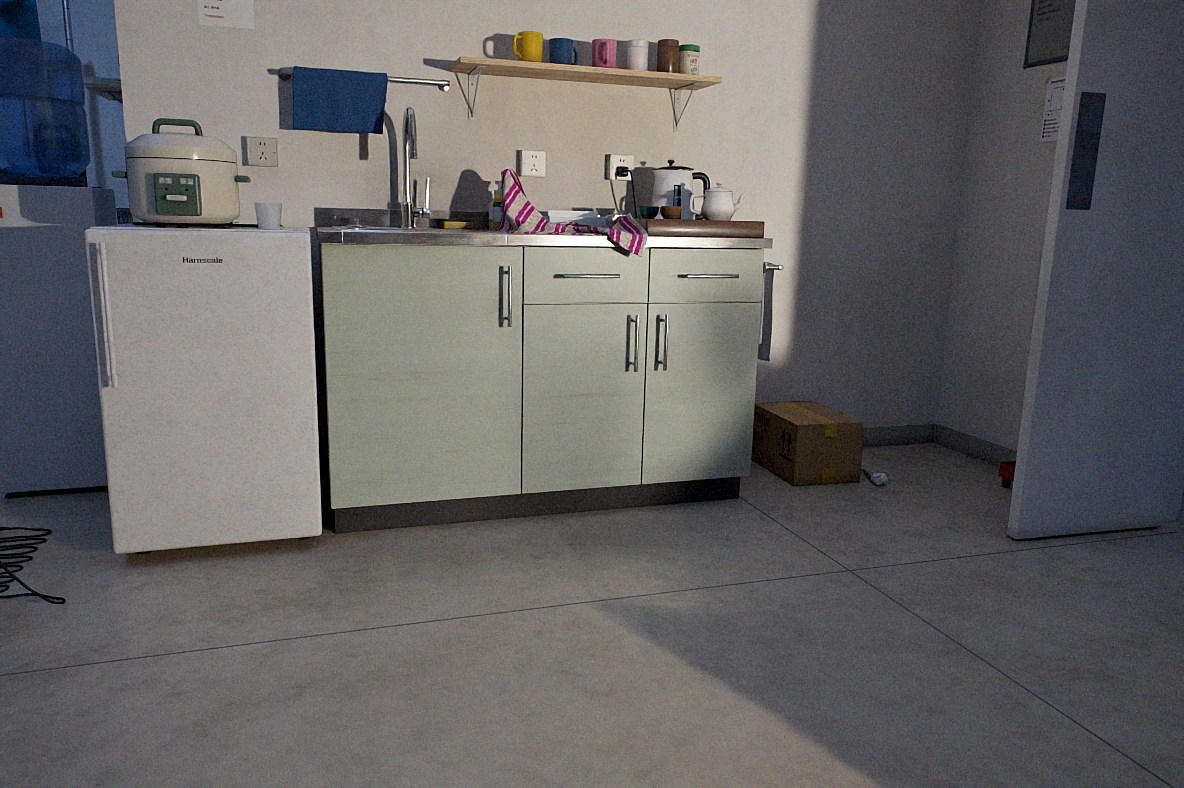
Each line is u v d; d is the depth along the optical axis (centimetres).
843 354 338.6
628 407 257.8
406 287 230.7
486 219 283.7
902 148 328.6
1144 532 260.0
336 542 236.6
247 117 257.4
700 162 304.5
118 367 206.9
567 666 174.5
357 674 169.8
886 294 339.3
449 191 279.6
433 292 233.2
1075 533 254.4
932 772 144.0
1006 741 153.2
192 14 247.9
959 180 339.4
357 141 268.1
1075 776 144.1
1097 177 231.6
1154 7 225.9
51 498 266.9
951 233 343.1
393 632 186.9
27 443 263.9
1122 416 250.5
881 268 336.3
